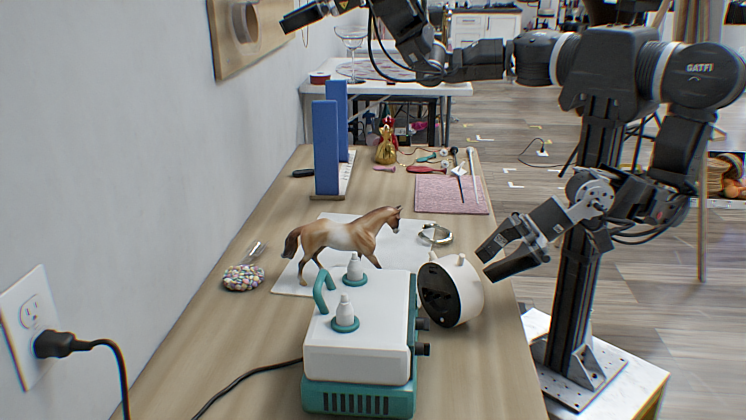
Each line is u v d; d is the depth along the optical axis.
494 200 3.401
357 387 0.696
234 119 1.184
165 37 0.853
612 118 1.006
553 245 2.860
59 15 0.603
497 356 0.836
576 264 1.149
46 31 0.583
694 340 2.141
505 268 0.844
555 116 5.229
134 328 0.790
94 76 0.671
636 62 0.934
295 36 1.654
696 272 2.607
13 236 0.546
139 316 0.803
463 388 0.774
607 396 1.213
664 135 0.926
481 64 1.112
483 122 5.046
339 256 1.114
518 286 2.502
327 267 1.075
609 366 1.287
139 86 0.779
